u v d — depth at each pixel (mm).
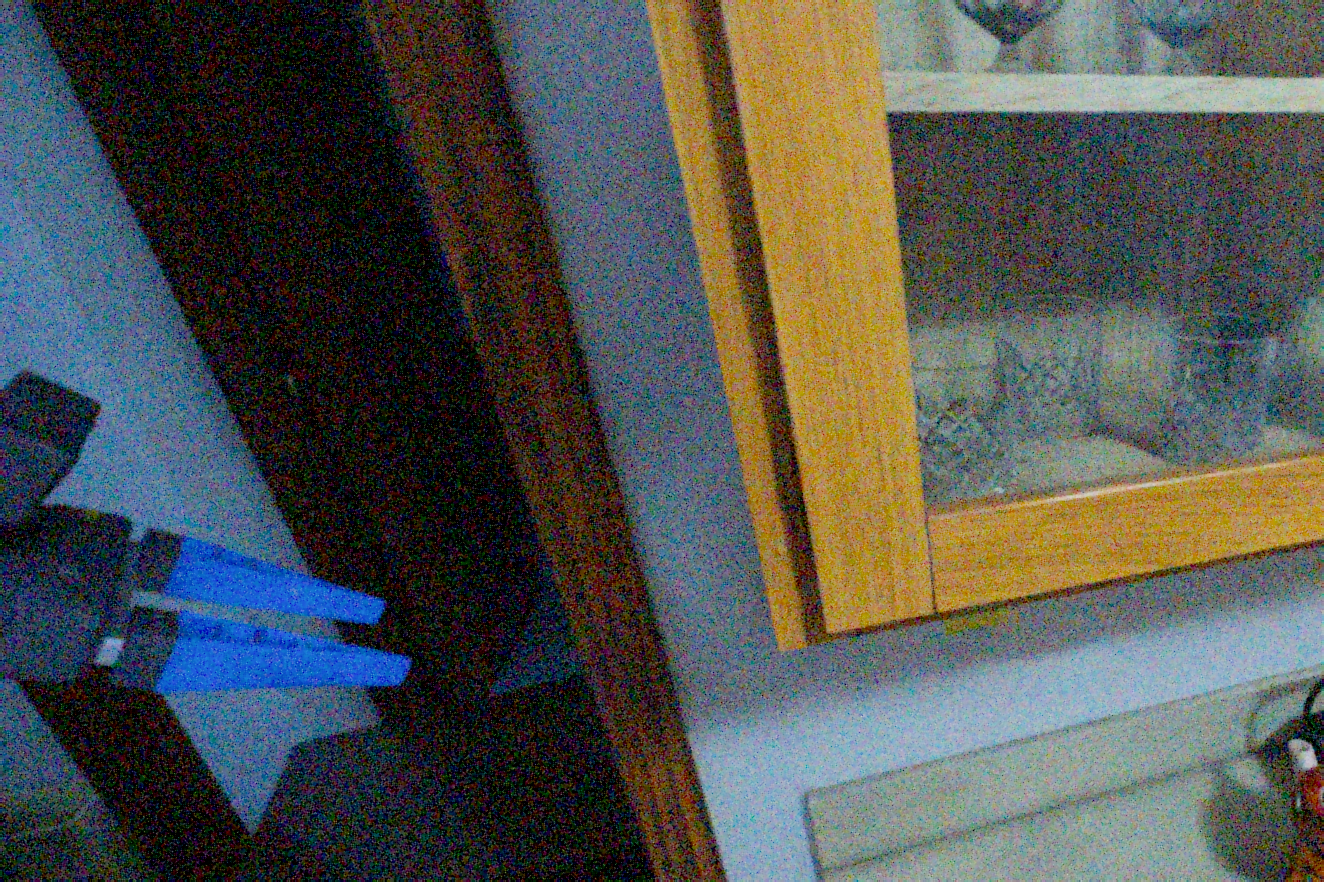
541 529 660
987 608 496
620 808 1625
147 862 1768
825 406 389
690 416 677
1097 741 970
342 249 2161
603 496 665
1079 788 993
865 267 369
